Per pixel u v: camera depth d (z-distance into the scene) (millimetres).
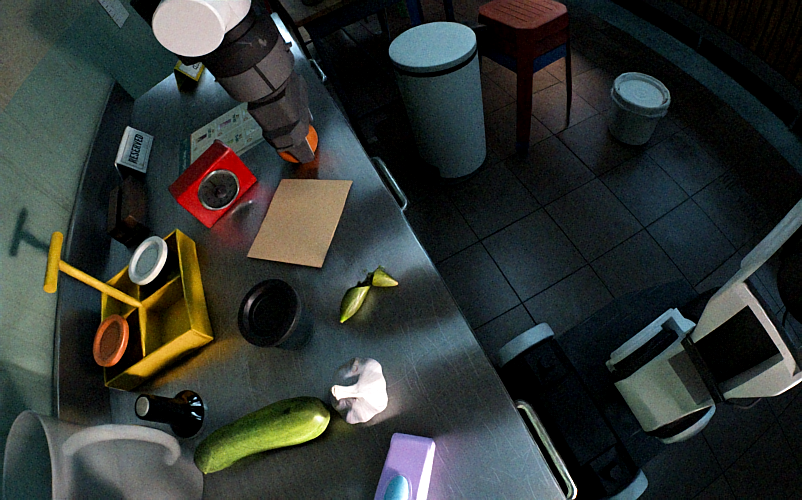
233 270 455
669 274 1122
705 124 1344
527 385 943
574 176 1405
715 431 847
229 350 402
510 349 1001
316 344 379
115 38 883
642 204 1268
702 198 1202
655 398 459
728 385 356
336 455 320
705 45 1575
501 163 1525
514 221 1384
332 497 302
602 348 940
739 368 358
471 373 326
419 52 1069
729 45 1277
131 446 374
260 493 317
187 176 455
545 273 1259
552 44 1131
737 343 356
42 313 376
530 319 1201
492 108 1692
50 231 445
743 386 317
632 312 957
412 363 345
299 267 429
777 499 643
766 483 691
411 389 333
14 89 416
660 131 1393
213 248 484
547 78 1707
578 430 843
